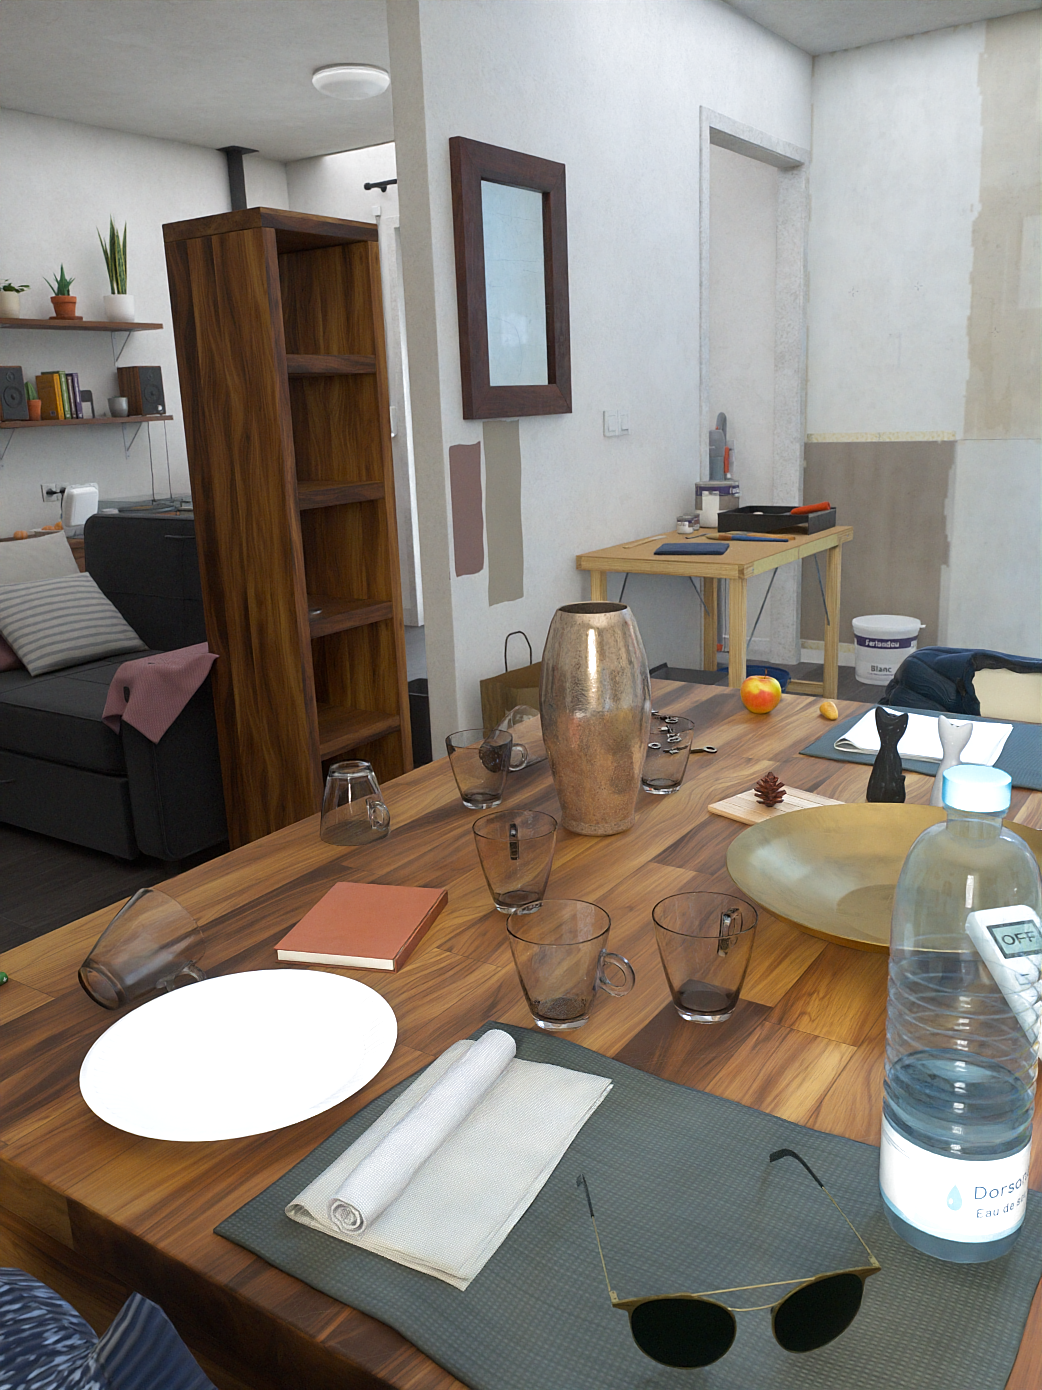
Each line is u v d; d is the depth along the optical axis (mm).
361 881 1176
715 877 1151
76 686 3409
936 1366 564
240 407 2721
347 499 2880
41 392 5188
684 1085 808
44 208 5165
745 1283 623
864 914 1048
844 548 5072
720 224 5003
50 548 4001
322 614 2910
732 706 1770
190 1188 722
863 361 4844
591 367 3526
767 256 4919
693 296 4039
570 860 1208
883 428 4860
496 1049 811
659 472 3969
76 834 3257
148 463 5773
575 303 3412
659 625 4093
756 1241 653
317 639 3258
